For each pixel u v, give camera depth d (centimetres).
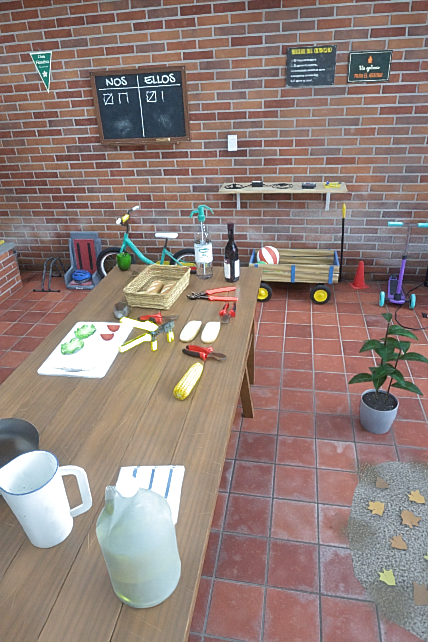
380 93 315.5
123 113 353.7
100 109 355.3
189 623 84.2
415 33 293.2
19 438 124.7
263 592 158.5
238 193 370.6
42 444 126.9
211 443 124.1
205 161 362.6
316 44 307.3
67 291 400.9
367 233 368.2
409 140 326.9
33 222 421.2
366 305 348.6
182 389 139.5
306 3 296.0
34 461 98.6
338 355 289.6
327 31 302.1
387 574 161.4
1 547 98.6
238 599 156.8
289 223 376.2
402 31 294.1
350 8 293.0
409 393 251.9
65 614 85.2
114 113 354.9
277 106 332.0
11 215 421.8
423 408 240.2
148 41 325.4
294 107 330.6
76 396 145.8
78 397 145.3
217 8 306.9
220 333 177.1
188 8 310.0
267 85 325.9
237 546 174.9
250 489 199.0
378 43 300.0
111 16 321.1
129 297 198.0
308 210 367.8
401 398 248.5
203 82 333.3
